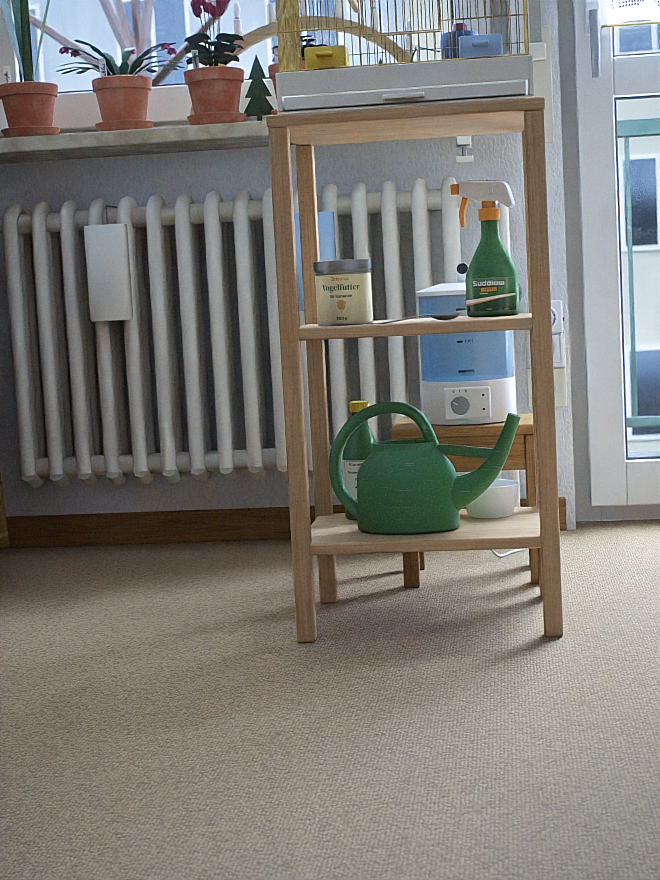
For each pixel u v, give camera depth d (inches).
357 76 84.34
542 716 70.14
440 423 101.42
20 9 118.04
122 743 69.36
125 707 75.51
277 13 85.16
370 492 88.62
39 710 75.80
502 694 74.26
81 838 57.27
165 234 120.95
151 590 105.79
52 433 120.48
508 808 58.09
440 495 87.98
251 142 117.87
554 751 64.83
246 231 117.12
